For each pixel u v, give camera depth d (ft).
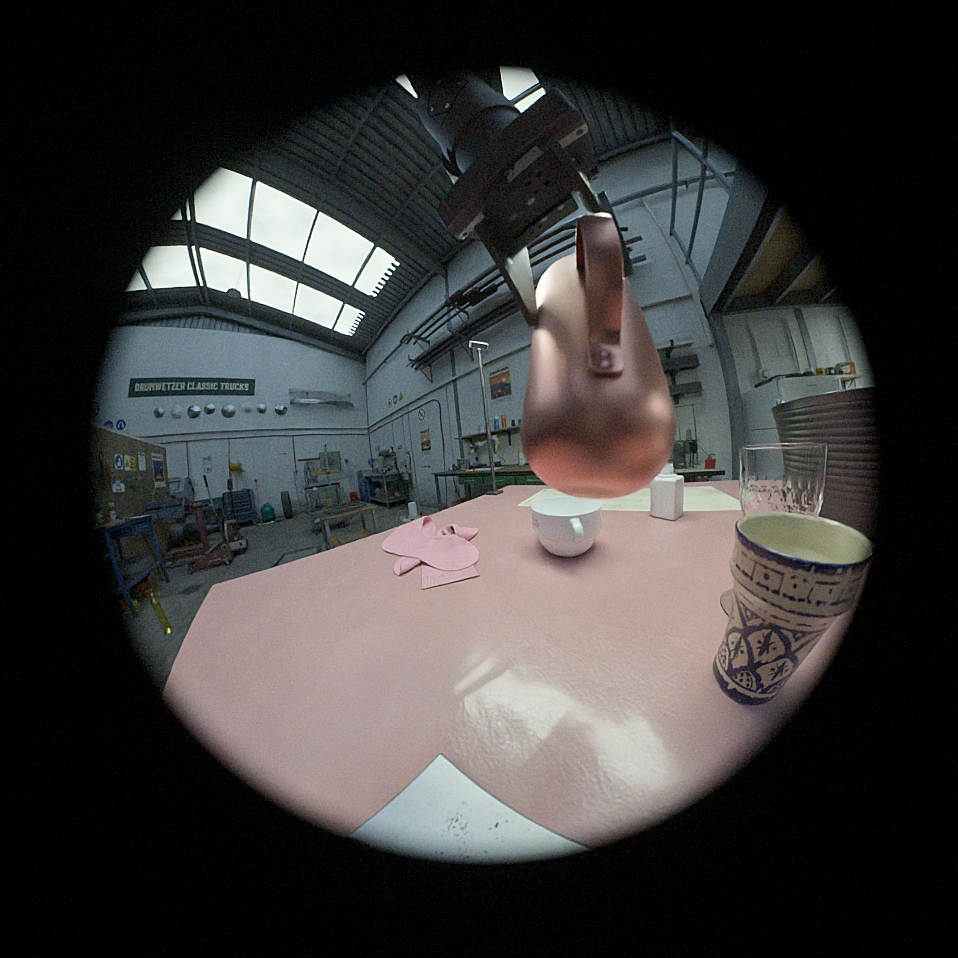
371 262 9.762
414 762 0.173
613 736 0.184
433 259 9.850
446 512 2.091
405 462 15.966
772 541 0.219
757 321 2.816
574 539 0.778
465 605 0.678
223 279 6.139
